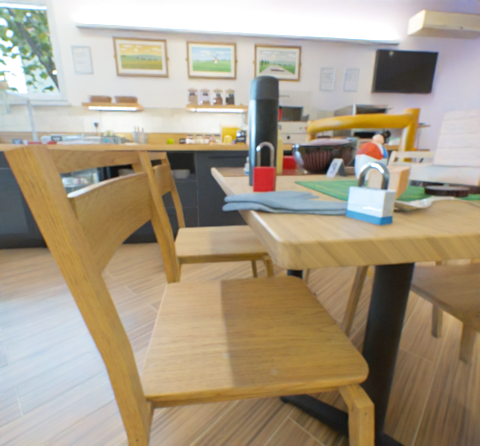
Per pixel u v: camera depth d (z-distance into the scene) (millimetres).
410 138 1524
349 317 1074
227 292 701
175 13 2542
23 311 1403
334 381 430
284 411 853
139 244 2433
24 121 2606
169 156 2814
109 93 2646
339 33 2786
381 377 645
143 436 367
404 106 3092
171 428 802
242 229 1281
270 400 892
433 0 2825
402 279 573
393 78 2929
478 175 461
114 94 2654
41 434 786
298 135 2408
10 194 2167
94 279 309
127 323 1300
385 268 586
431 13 2669
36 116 2610
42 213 272
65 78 2561
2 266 1967
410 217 307
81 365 1043
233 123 2878
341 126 1619
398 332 612
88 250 312
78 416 840
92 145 2121
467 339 1013
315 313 607
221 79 2750
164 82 2686
